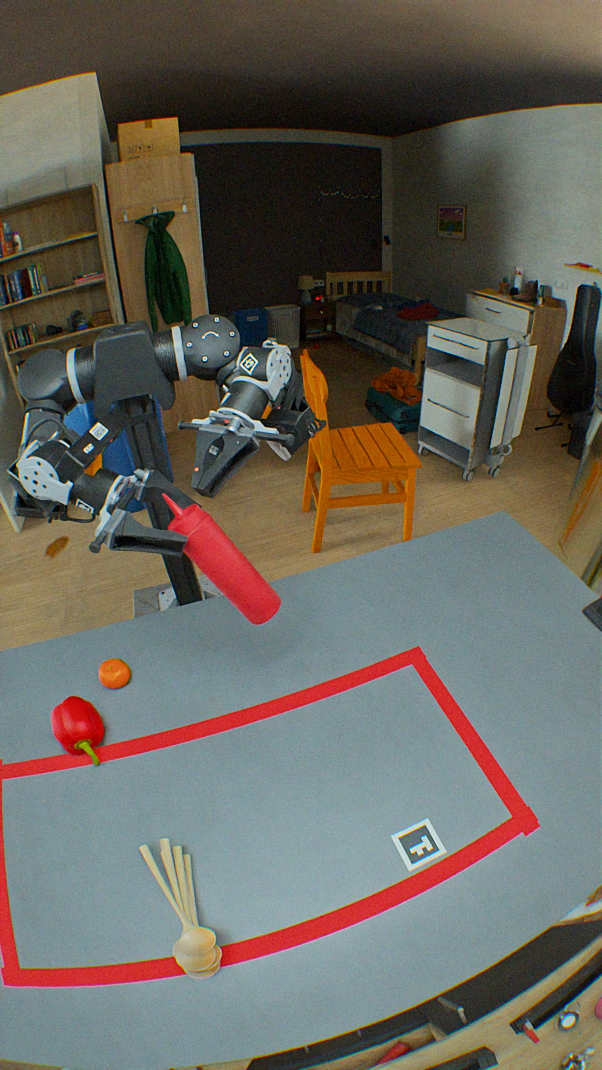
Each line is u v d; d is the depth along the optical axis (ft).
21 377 2.033
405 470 5.924
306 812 1.551
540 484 7.978
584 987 1.074
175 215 7.495
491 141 8.961
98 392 2.177
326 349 15.949
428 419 8.280
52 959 0.912
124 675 2.026
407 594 2.530
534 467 8.511
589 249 7.912
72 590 6.140
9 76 3.696
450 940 1.047
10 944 0.911
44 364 2.064
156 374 2.233
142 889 1.247
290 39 4.812
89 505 1.506
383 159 13.461
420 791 1.589
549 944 1.842
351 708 1.953
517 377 6.671
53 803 1.509
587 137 6.211
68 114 5.217
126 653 2.239
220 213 13.123
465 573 2.639
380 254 16.039
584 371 9.063
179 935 1.103
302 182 13.284
